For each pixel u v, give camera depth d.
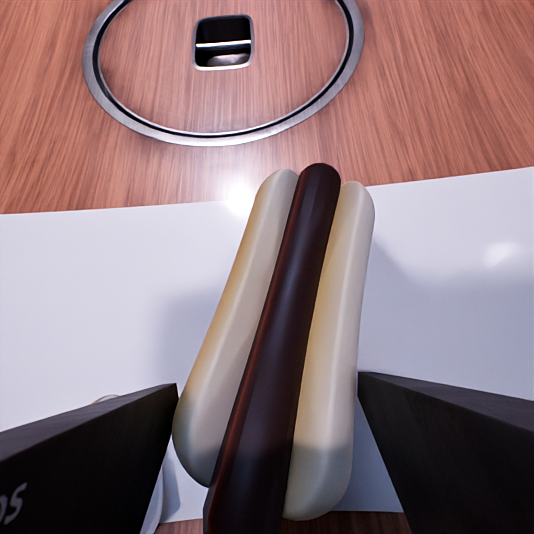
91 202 0.353
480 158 0.339
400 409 0.081
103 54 0.472
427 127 0.365
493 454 0.051
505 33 0.418
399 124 0.371
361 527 0.215
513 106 0.366
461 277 0.282
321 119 0.387
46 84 0.446
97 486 0.066
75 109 0.423
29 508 0.050
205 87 0.431
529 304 0.269
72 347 0.280
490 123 0.359
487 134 0.353
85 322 0.289
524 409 0.056
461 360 0.252
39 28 0.501
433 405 0.065
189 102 0.420
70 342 0.282
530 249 0.290
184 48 0.470
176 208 0.341
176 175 0.364
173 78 0.443
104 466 0.069
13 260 0.324
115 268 0.312
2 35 0.494
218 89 0.427
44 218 0.346
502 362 0.251
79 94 0.435
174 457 0.237
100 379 0.266
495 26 0.426
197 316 0.283
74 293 0.303
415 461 0.077
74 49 0.478
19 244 0.333
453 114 0.370
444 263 0.289
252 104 0.410
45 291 0.306
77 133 0.403
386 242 0.303
